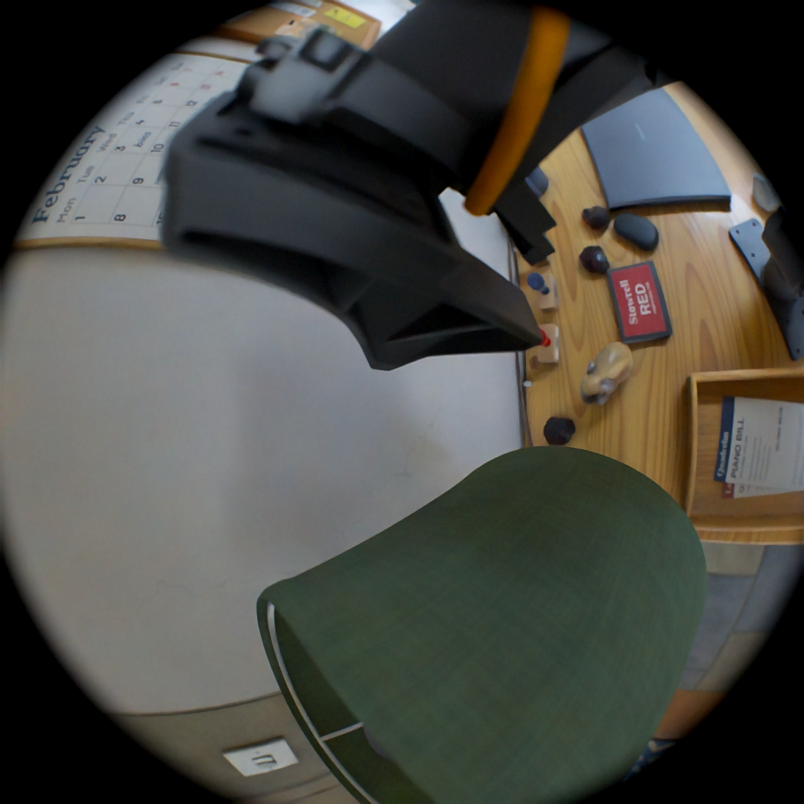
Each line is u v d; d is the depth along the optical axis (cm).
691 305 23.4
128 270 11.8
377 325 9.3
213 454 17.0
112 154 7.1
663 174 20.1
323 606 5.2
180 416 15.5
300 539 21.3
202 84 9.6
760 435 15.7
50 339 7.9
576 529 7.6
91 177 6.6
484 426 38.9
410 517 11.1
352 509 24.9
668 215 23.0
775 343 13.4
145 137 8.6
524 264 43.5
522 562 6.5
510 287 7.9
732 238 15.4
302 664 10.9
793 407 11.2
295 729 17.3
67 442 9.3
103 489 11.1
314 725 8.7
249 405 18.9
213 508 16.8
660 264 26.0
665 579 5.7
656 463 28.2
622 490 9.6
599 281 33.9
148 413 13.8
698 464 23.0
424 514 10.6
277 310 20.1
